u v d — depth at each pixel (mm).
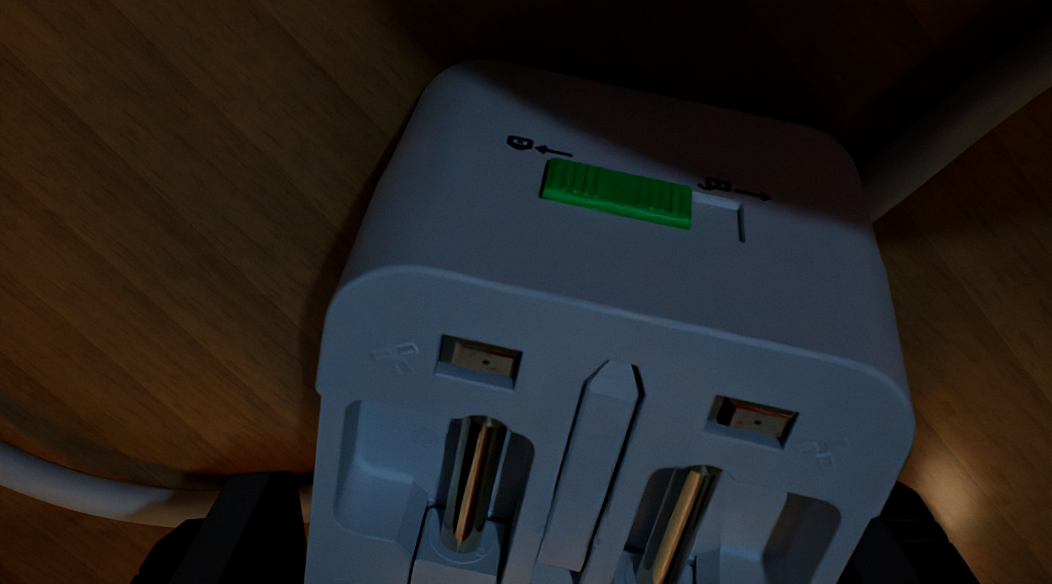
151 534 177
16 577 189
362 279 86
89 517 177
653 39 118
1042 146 119
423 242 88
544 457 94
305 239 140
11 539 183
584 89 114
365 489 108
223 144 134
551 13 118
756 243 95
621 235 93
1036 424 139
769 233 96
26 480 159
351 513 105
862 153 122
